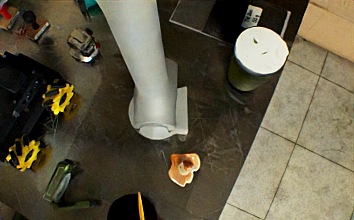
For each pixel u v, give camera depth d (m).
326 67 1.552
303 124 1.471
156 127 0.456
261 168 1.413
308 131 1.463
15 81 0.467
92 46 0.585
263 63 0.480
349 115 1.488
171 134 0.569
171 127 0.473
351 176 1.412
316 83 1.527
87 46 0.577
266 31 0.495
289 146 1.442
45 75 0.550
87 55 0.607
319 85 1.525
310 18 1.416
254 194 1.383
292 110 1.488
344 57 1.556
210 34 0.629
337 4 1.320
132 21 0.236
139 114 0.455
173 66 0.480
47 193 0.487
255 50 0.485
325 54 1.571
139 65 0.320
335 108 1.496
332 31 1.419
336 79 1.537
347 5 1.322
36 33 0.609
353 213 1.367
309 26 1.474
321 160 1.429
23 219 1.327
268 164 1.419
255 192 1.385
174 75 0.479
